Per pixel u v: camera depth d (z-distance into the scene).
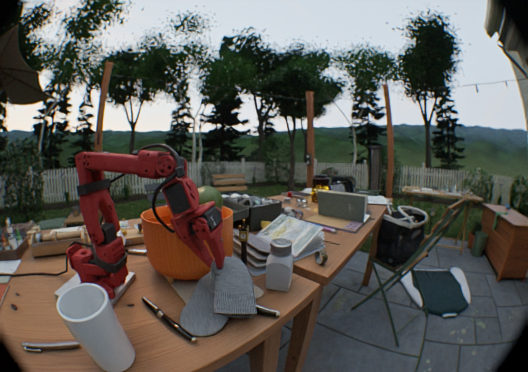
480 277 0.694
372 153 2.315
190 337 0.183
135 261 0.374
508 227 0.525
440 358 0.314
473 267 0.884
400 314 0.815
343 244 0.507
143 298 0.240
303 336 0.458
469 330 0.330
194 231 0.233
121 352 0.109
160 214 0.419
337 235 0.580
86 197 0.196
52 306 0.128
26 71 0.457
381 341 0.656
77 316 0.107
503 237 0.587
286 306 0.271
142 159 0.205
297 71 4.576
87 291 0.133
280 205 0.703
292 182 6.498
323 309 1.057
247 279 0.267
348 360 0.597
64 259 0.279
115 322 0.123
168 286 0.305
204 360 0.155
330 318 0.958
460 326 0.420
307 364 0.626
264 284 0.338
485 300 0.428
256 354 0.333
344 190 1.038
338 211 0.749
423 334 0.559
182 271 0.291
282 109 5.727
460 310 0.530
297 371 0.498
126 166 0.202
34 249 0.215
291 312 0.263
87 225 0.194
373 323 0.821
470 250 1.186
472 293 0.604
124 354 0.111
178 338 0.185
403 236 0.770
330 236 0.576
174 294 0.284
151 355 0.142
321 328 0.881
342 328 0.848
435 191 1.685
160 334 0.184
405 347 0.537
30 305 0.086
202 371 0.144
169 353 0.154
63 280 0.208
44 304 0.117
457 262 1.105
